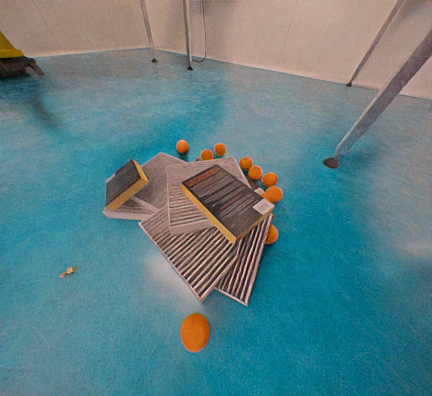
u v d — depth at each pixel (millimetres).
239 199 299
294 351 263
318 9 1345
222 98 1071
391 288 334
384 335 282
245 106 994
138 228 398
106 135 683
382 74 1377
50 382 228
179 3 1883
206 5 1752
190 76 1417
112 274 326
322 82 1514
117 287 311
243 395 229
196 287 239
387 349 270
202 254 283
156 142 666
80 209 427
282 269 349
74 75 1258
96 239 373
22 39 1528
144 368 242
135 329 271
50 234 376
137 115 830
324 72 1570
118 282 317
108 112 837
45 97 930
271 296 314
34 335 260
